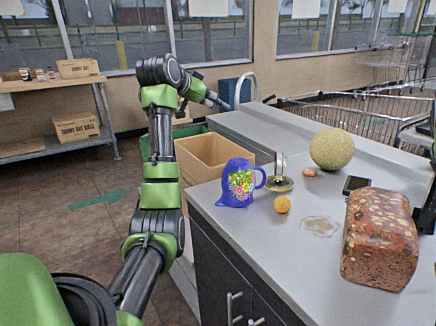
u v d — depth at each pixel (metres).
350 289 0.592
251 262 0.683
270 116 1.516
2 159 2.734
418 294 0.579
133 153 3.419
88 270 1.838
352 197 0.696
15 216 2.359
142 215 0.587
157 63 0.599
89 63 2.789
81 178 2.903
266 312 0.692
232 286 0.830
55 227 2.224
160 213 0.592
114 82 3.483
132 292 0.402
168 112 0.625
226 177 0.819
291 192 0.920
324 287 0.597
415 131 0.910
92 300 0.245
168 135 0.631
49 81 2.670
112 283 0.418
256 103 1.731
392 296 0.576
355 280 0.599
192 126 1.555
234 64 4.182
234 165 0.806
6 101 2.528
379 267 0.560
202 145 1.297
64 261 1.910
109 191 2.672
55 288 0.199
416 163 1.005
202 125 1.570
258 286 0.688
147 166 0.618
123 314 0.341
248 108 1.659
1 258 0.198
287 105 5.045
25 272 0.189
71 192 2.671
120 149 3.531
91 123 3.102
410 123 1.187
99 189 2.709
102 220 2.291
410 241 0.533
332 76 5.317
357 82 5.741
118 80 3.496
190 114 4.173
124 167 3.101
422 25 6.034
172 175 0.624
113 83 3.482
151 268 0.468
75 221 2.286
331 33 4.945
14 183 2.838
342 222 0.783
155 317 1.542
